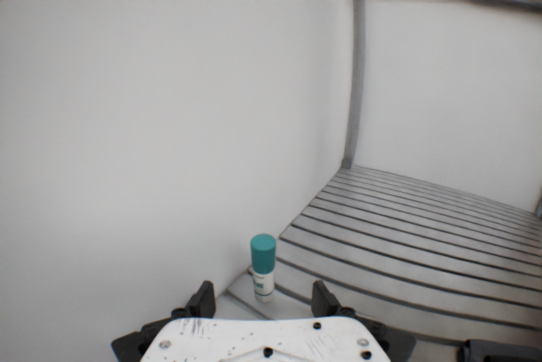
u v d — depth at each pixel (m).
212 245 0.181
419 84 0.504
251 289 0.220
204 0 0.096
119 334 0.090
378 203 0.443
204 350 0.052
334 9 0.321
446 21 0.343
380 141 0.657
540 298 0.094
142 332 0.069
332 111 0.445
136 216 0.105
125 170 0.094
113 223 0.091
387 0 0.423
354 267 0.254
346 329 0.066
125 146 0.090
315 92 0.322
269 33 0.171
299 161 0.327
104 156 0.080
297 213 0.384
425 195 0.490
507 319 0.099
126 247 0.100
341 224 0.360
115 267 0.093
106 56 0.062
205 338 0.059
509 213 0.351
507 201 0.404
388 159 0.662
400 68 0.520
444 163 0.543
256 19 0.148
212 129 0.148
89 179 0.074
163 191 0.122
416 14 0.394
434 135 0.536
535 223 0.269
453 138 0.496
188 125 0.127
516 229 0.269
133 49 0.074
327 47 0.328
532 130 0.277
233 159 0.181
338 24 0.363
